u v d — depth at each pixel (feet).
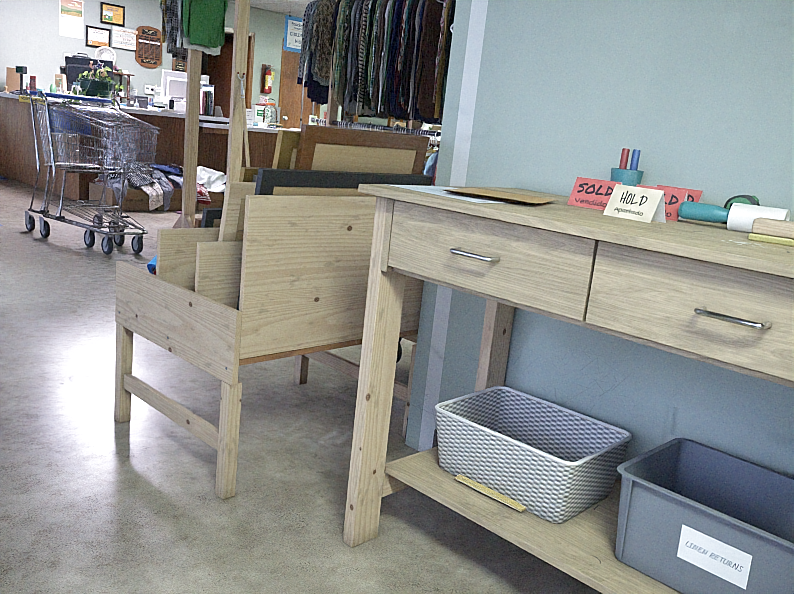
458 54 7.376
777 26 5.368
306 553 6.085
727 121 5.654
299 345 6.953
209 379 9.703
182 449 7.674
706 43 5.716
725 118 5.662
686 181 5.905
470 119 7.338
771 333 3.781
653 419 6.265
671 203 5.327
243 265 6.343
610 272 4.368
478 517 5.621
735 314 3.895
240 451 7.762
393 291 5.870
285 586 5.637
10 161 27.656
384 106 17.724
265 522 6.477
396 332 6.004
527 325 7.069
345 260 7.115
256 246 6.362
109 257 16.333
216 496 6.823
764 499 5.386
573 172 6.594
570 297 4.568
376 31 17.642
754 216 4.887
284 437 8.204
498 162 7.147
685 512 4.805
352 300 7.300
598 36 6.325
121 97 31.004
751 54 5.501
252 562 5.891
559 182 6.700
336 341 7.274
